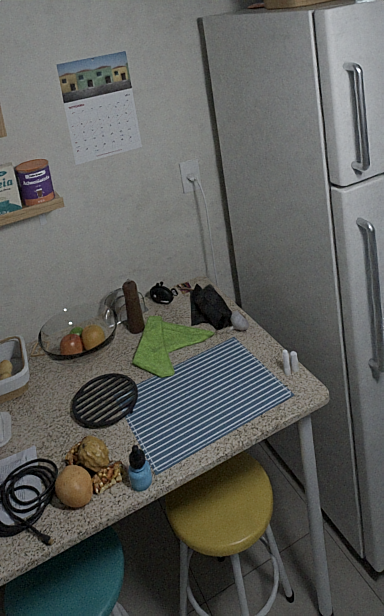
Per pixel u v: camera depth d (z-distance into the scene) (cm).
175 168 183.9
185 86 181.7
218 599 153.9
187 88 182.1
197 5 180.0
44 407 139.1
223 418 126.2
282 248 157.4
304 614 147.0
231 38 158.5
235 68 160.1
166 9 175.5
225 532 128.8
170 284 188.6
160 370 144.1
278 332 171.4
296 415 124.3
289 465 185.3
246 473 143.1
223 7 184.2
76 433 128.9
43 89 161.8
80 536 104.1
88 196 171.9
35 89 160.8
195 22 180.4
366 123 119.2
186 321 166.0
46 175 156.1
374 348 136.1
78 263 173.2
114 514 106.9
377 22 123.5
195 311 169.6
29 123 161.2
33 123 161.7
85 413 134.8
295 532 169.1
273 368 140.1
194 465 115.1
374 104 126.1
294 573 157.5
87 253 174.1
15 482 117.1
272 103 145.5
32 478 118.1
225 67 165.8
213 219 192.9
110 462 117.9
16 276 165.1
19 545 103.6
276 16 135.0
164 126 180.2
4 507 111.6
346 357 141.2
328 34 118.7
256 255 174.0
